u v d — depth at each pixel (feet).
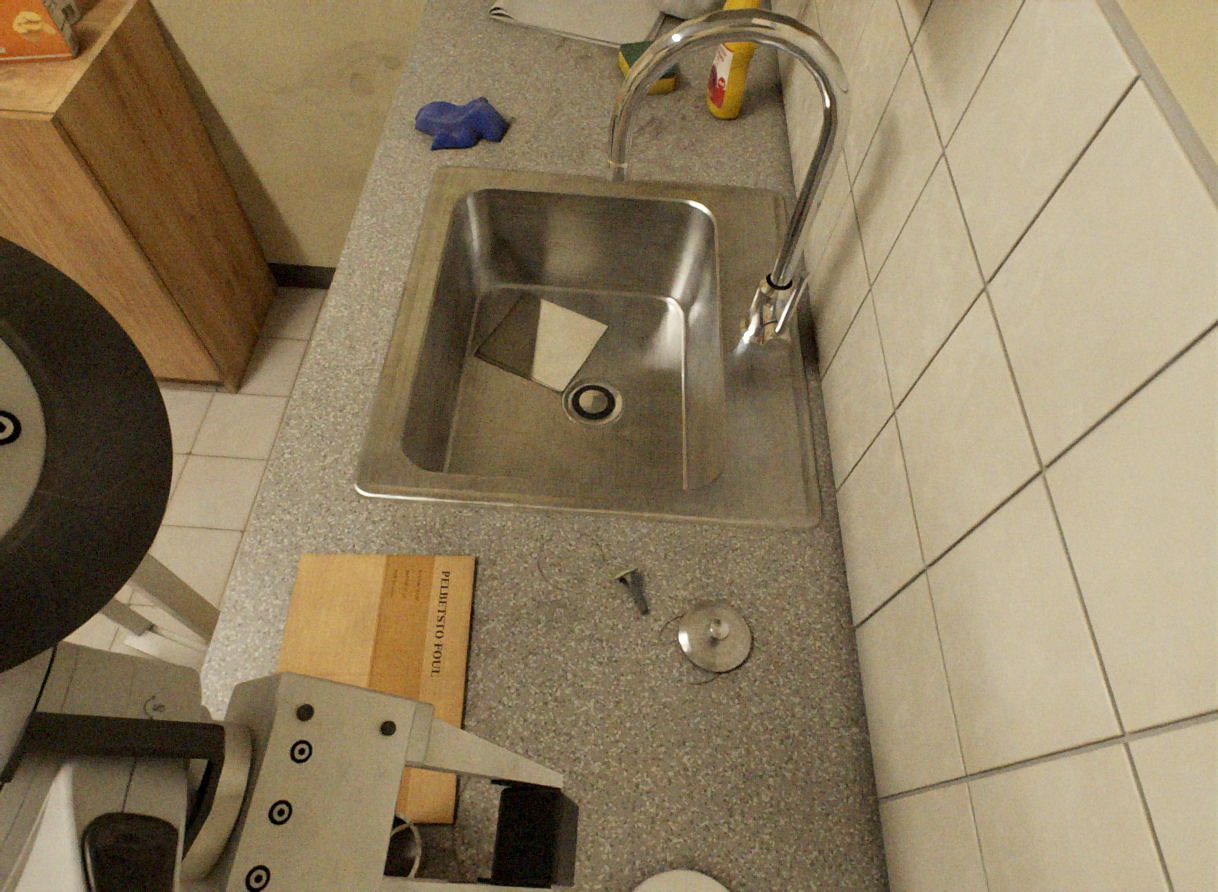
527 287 3.662
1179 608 1.029
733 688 2.113
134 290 5.030
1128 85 1.212
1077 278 1.301
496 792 1.943
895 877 1.825
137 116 4.613
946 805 1.609
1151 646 1.073
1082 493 1.245
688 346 3.445
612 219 3.311
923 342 1.886
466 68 3.673
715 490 2.447
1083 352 1.271
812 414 2.639
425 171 3.247
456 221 3.161
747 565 2.318
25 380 0.443
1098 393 1.226
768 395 2.665
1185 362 1.050
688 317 3.530
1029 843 1.316
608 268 3.548
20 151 4.080
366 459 2.445
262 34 4.790
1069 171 1.356
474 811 1.916
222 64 4.986
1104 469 1.197
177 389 6.190
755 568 2.313
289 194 5.919
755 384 2.689
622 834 1.903
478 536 2.330
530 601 2.224
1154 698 1.061
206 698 2.035
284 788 0.841
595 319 3.575
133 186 4.625
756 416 2.614
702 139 3.452
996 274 1.570
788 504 2.431
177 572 5.342
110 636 5.077
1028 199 1.468
